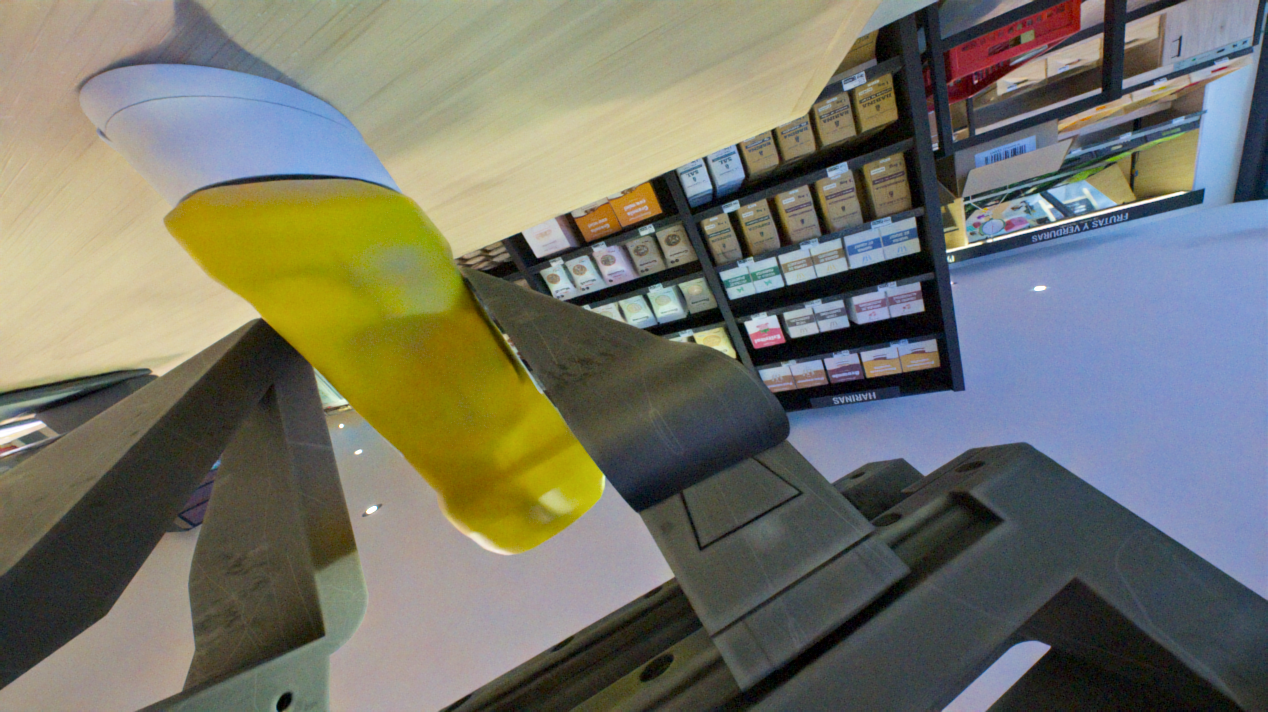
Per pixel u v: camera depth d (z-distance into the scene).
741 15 0.081
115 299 0.136
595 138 0.123
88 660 1.480
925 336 1.298
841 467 1.265
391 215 0.059
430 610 1.181
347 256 0.054
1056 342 1.660
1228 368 1.177
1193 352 1.306
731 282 1.374
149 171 0.056
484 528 0.069
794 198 1.187
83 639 1.653
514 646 0.961
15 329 0.135
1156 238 2.699
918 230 1.195
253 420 0.058
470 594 1.198
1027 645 0.653
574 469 0.079
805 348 1.584
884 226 1.151
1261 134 2.724
